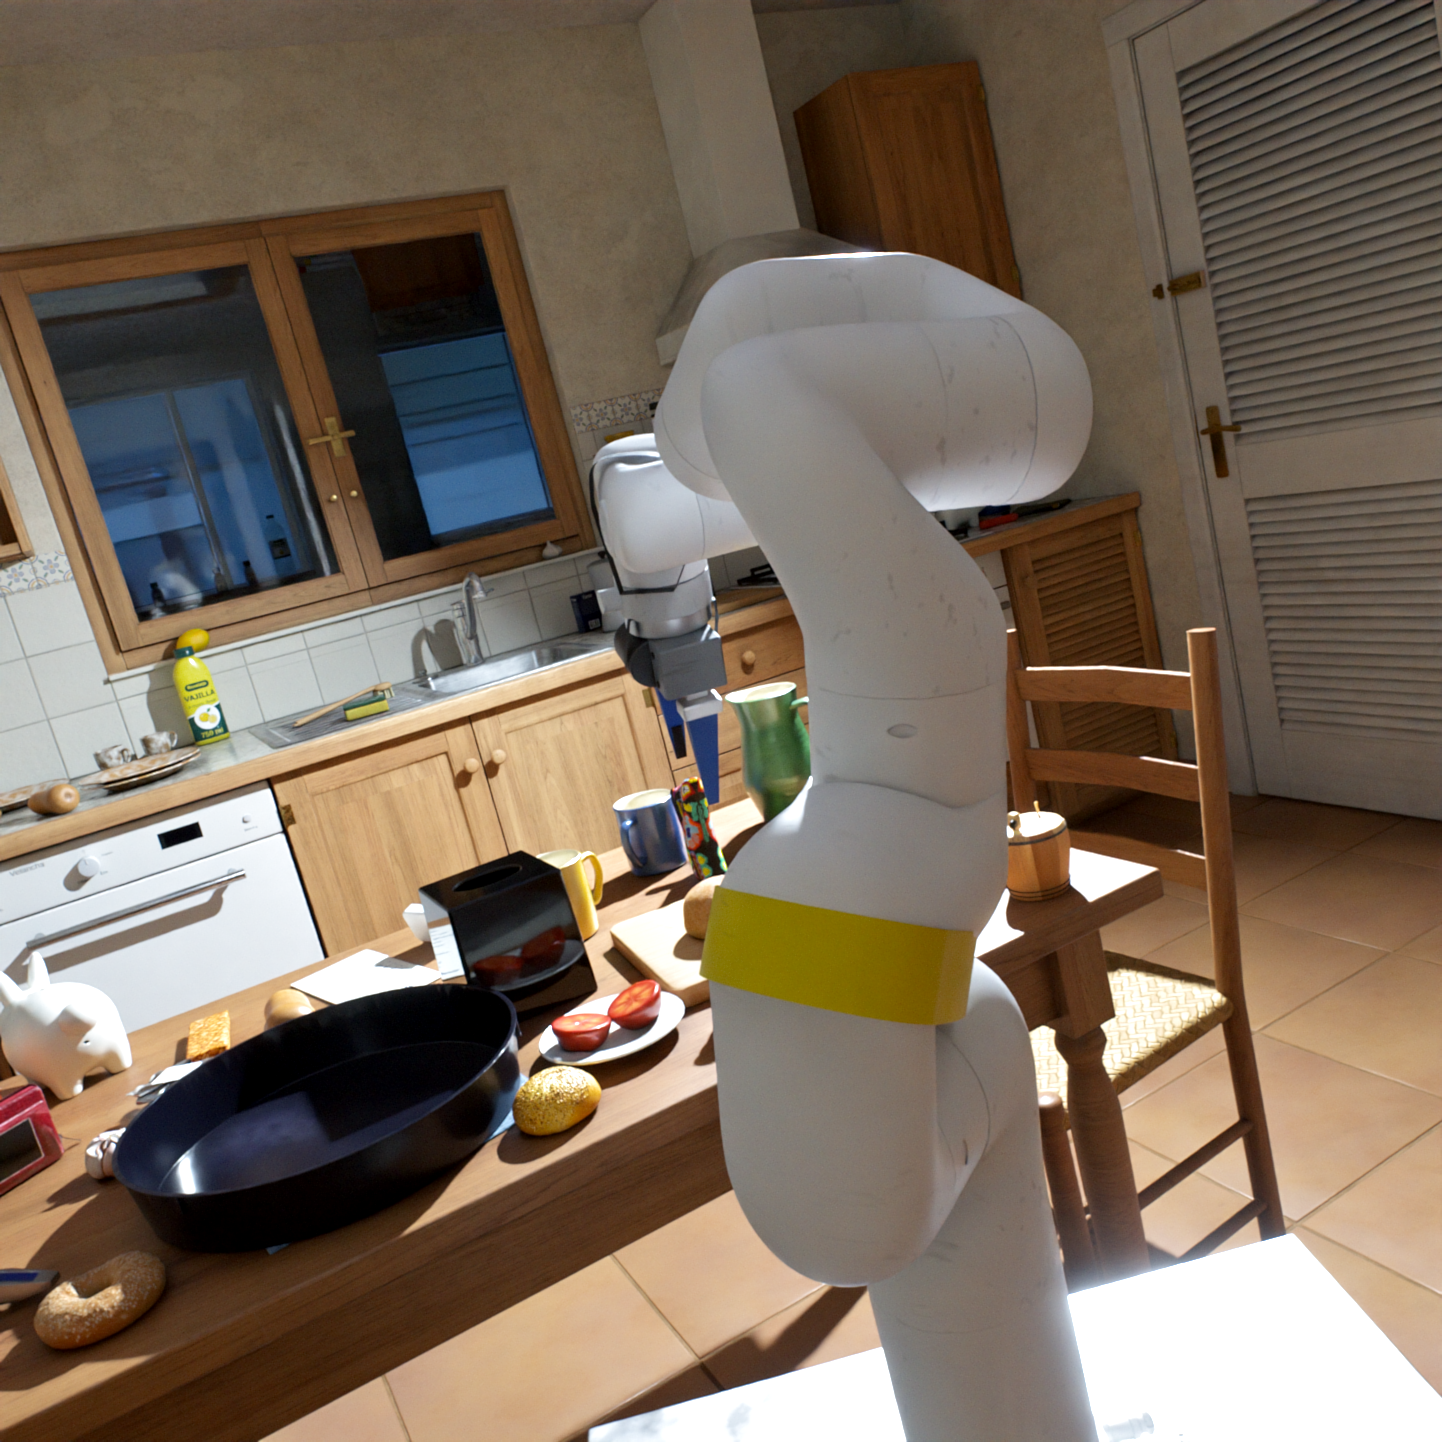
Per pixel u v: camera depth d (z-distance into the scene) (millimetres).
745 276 615
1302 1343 713
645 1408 1772
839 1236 489
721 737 3036
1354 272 2866
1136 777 1711
